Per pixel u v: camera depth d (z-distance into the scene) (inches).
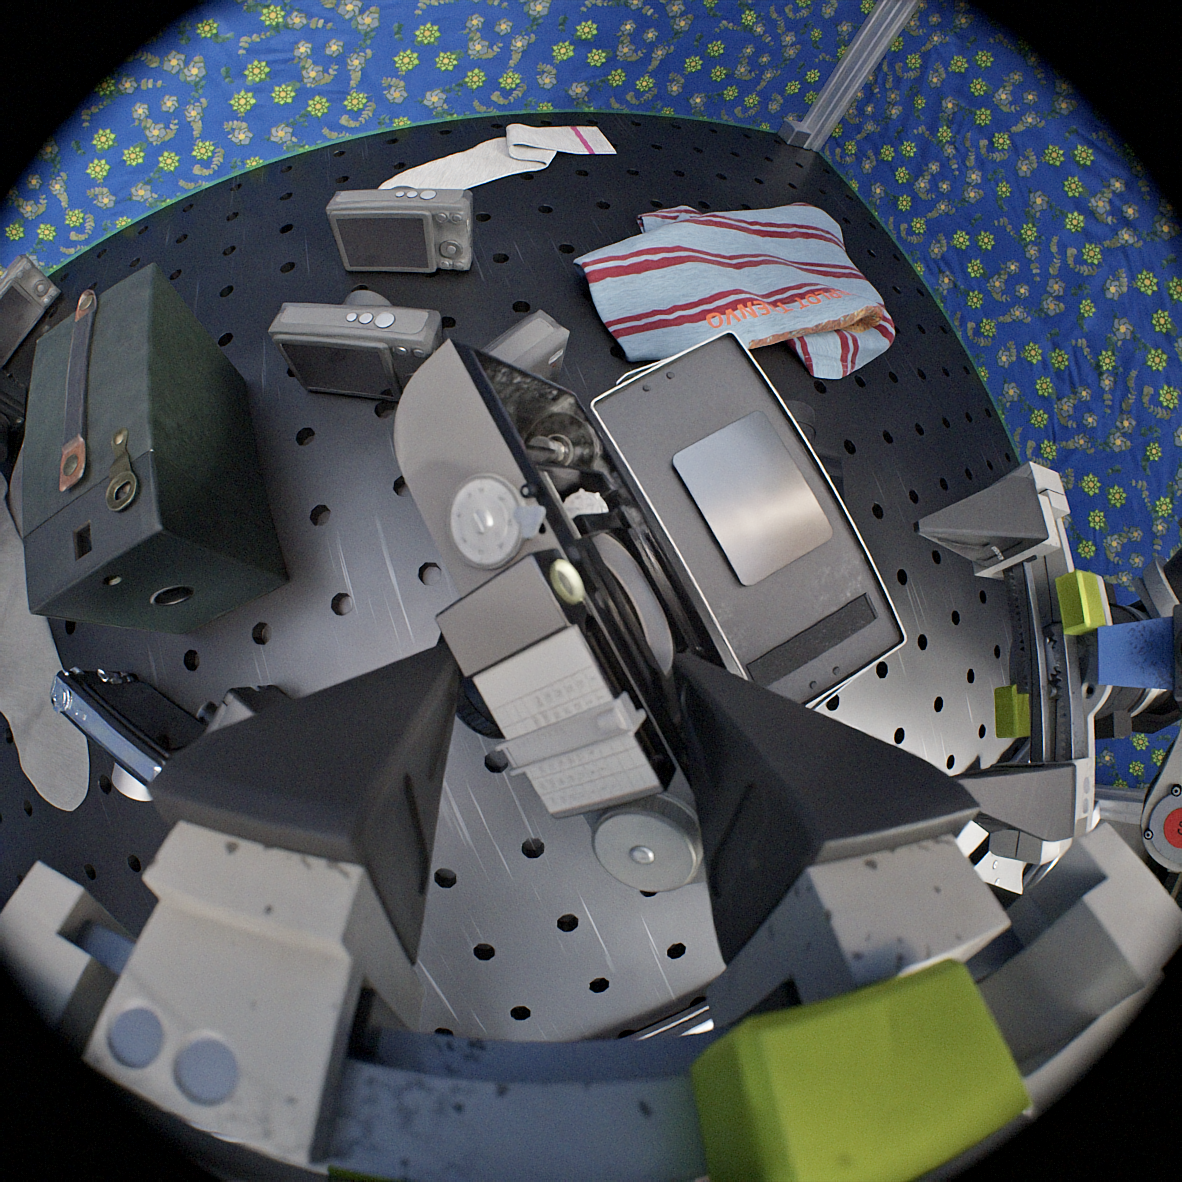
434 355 3.39
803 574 5.43
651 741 3.17
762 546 5.29
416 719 2.28
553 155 11.95
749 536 5.31
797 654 5.37
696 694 3.16
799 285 11.10
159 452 4.71
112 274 8.55
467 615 3.15
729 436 5.32
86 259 8.34
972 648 11.86
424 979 7.68
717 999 2.00
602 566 3.81
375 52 7.96
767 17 8.89
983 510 5.05
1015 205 9.31
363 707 2.30
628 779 2.93
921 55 8.18
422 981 7.66
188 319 6.19
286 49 6.45
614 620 3.21
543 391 4.71
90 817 6.53
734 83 12.40
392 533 9.25
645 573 4.75
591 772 3.04
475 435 3.35
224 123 7.77
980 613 12.18
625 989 8.41
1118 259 6.77
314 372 8.48
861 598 5.25
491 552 3.34
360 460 9.36
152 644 7.74
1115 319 7.95
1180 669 3.07
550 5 7.98
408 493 9.92
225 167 9.38
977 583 12.34
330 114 9.59
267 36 5.68
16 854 5.45
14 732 6.12
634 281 10.65
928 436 12.93
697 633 5.09
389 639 8.90
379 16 6.70
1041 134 6.58
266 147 9.57
